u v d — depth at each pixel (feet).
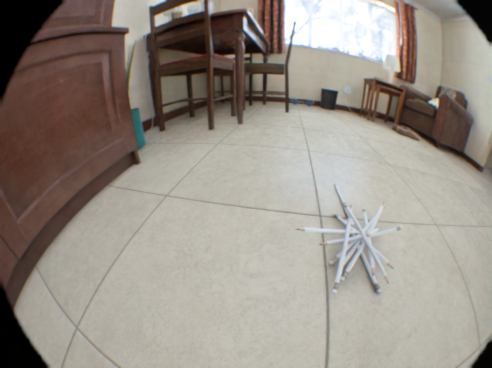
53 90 0.506
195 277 0.830
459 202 1.360
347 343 0.522
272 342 0.569
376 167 2.006
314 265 0.910
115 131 1.422
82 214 1.120
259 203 1.366
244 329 0.620
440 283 0.629
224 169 1.816
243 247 1.019
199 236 1.073
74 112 0.825
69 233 0.901
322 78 6.370
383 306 0.640
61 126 0.725
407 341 0.427
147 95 3.296
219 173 1.745
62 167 0.830
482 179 2.290
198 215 1.235
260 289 0.797
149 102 3.443
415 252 0.892
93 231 0.983
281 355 0.515
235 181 1.624
